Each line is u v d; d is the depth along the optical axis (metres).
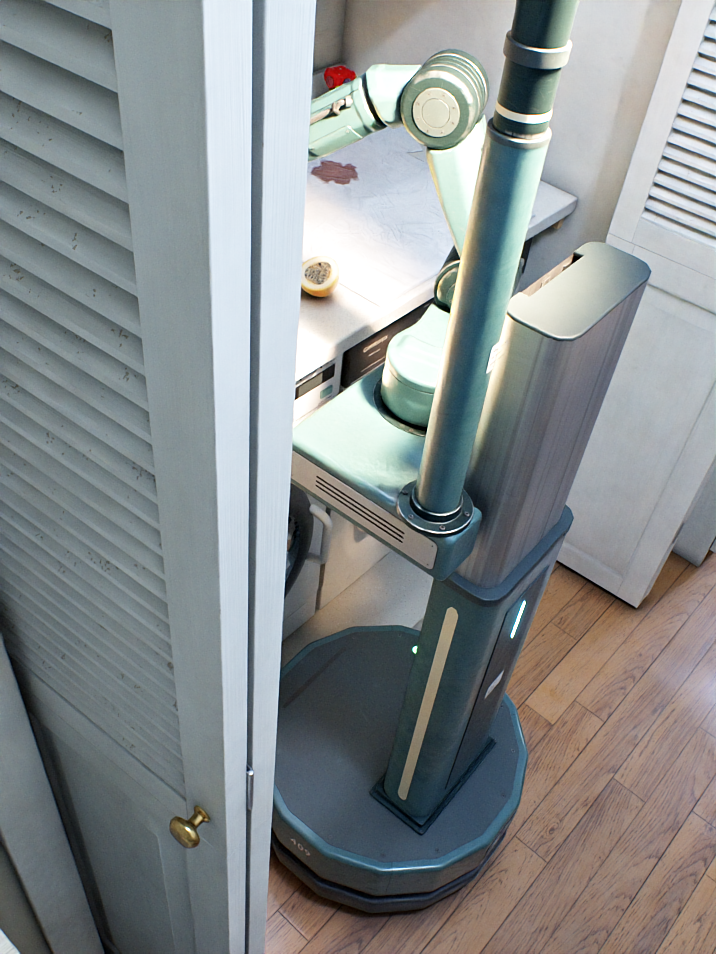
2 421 0.656
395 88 1.053
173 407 0.500
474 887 1.810
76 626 0.807
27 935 1.342
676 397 1.918
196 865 0.971
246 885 1.022
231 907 0.995
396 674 1.851
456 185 1.095
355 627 1.924
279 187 0.424
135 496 0.603
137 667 0.762
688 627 2.311
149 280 0.449
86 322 0.518
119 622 0.731
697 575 2.436
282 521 0.602
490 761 1.735
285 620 2.094
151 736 0.852
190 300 0.438
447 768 1.525
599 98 1.830
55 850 1.222
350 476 1.092
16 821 1.104
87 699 0.904
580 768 2.011
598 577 2.346
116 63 0.380
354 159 1.987
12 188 0.501
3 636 0.953
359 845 1.601
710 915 1.813
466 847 1.616
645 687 2.174
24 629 0.896
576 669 2.192
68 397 0.586
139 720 0.837
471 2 1.911
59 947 1.406
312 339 1.534
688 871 1.872
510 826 1.905
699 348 1.824
